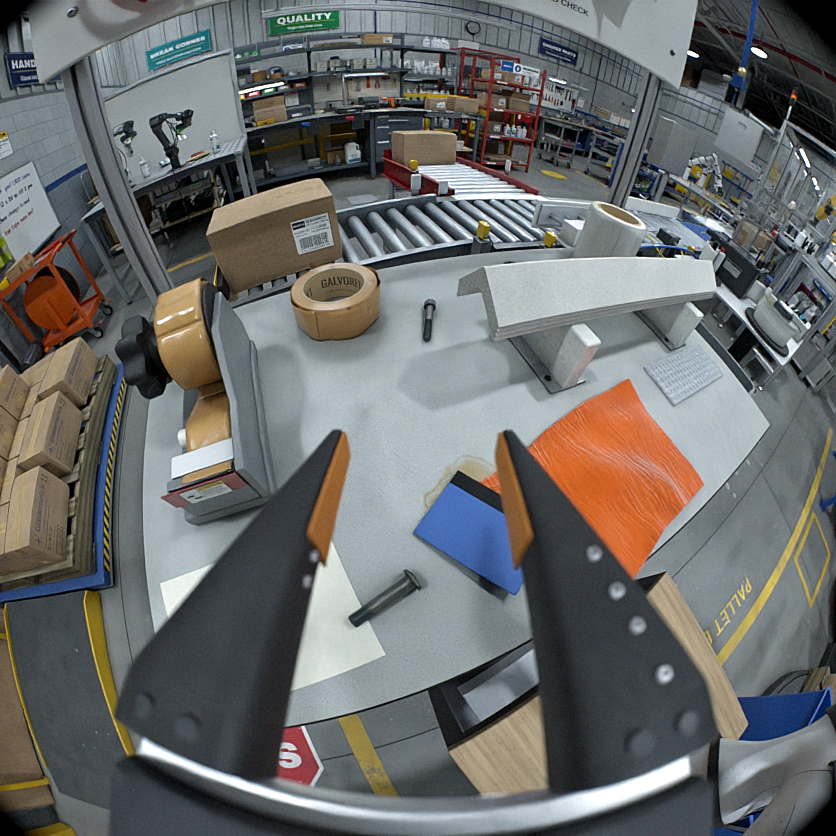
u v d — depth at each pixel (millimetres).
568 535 60
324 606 230
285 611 51
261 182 2852
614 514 268
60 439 899
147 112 1343
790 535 1012
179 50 2088
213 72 1352
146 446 300
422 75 2754
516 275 265
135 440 1295
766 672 633
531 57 3978
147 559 234
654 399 355
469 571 250
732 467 300
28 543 570
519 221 1050
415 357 375
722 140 1376
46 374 990
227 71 1404
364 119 2579
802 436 1411
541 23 3158
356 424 324
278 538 62
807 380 1826
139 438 1302
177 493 202
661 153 1121
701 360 408
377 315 405
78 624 723
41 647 598
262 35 2556
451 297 442
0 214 761
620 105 5141
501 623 225
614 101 5036
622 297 306
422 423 326
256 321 410
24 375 995
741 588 917
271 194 741
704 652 319
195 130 1736
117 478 1177
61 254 1700
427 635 221
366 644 215
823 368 1494
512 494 77
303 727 737
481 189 1245
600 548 57
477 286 278
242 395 266
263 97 2329
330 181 3268
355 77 2490
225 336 253
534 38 3536
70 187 1616
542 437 317
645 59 188
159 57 1997
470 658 210
